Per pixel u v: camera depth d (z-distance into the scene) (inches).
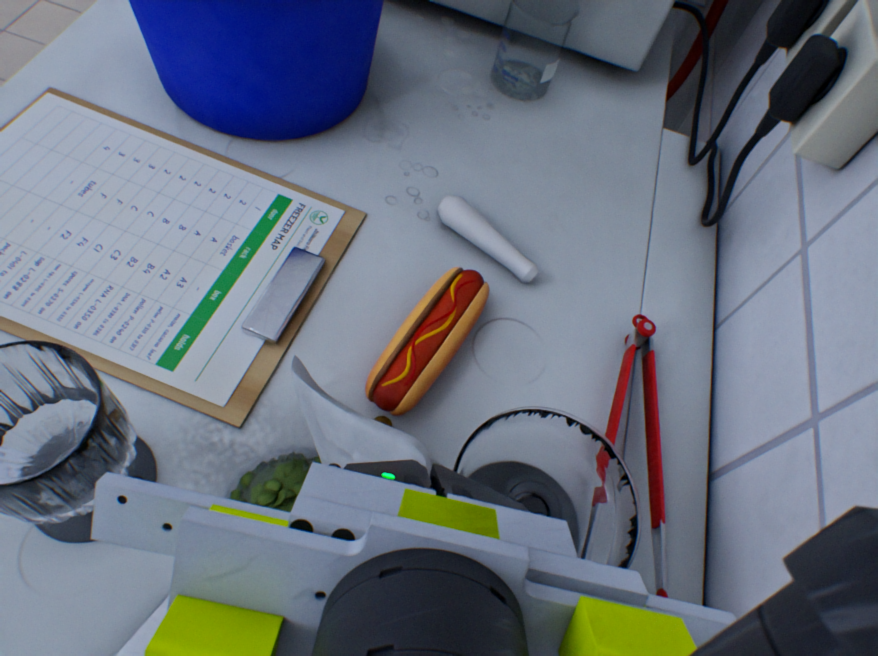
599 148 25.72
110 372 16.98
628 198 24.49
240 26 17.93
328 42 19.50
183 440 16.52
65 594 14.26
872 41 15.12
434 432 17.94
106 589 14.46
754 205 22.30
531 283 21.40
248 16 17.65
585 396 19.48
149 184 20.40
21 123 20.73
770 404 17.09
